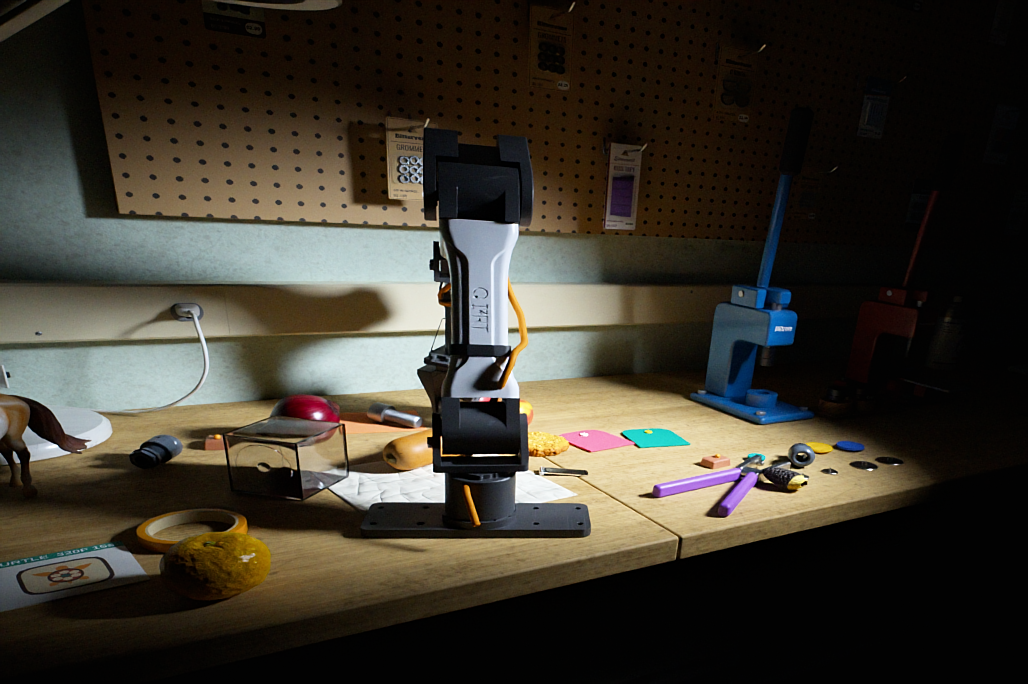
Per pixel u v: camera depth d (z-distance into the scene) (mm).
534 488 882
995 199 1815
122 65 884
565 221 1254
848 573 1415
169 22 891
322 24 971
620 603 1306
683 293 1429
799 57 1368
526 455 747
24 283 913
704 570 1541
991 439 1226
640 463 993
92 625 565
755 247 1525
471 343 721
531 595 1312
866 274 1725
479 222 713
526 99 1143
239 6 885
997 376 1725
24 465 754
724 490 923
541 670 1113
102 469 842
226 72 938
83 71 891
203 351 968
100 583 619
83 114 906
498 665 1119
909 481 1004
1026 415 1385
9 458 773
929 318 1386
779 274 1587
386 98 1043
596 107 1205
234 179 987
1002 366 1819
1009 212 1792
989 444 1198
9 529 696
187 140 945
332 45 985
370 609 627
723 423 1198
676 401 1304
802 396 1406
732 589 1488
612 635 1210
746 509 871
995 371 1780
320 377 1174
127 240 977
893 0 1427
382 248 1147
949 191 1718
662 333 1487
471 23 1062
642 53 1210
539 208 1221
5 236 912
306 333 1103
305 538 722
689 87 1277
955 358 1743
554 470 931
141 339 1028
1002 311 1998
